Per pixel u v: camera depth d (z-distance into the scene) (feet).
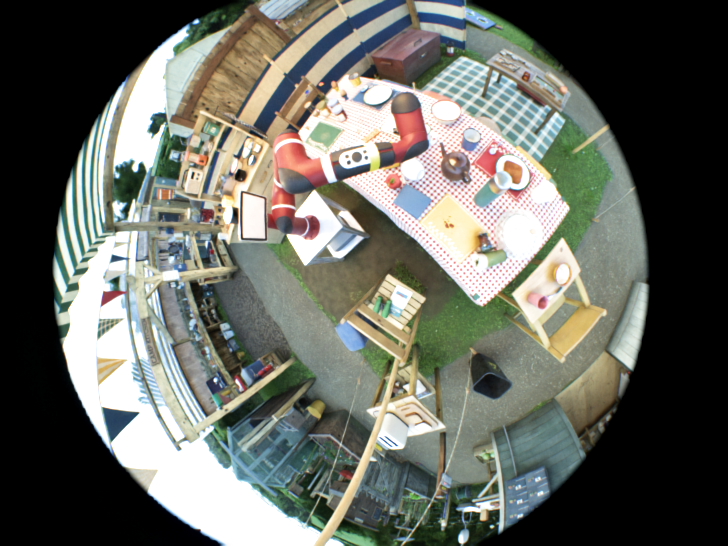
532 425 2.244
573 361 1.977
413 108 0.879
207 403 7.615
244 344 11.526
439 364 4.594
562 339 1.228
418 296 3.367
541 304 1.392
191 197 3.120
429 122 1.848
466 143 1.560
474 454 3.566
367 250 5.266
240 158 3.774
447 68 2.454
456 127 1.674
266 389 10.466
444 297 4.342
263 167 3.547
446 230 2.108
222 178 3.673
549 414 1.923
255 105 2.715
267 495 145.899
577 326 1.030
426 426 2.520
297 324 7.479
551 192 1.029
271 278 7.901
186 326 10.383
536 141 1.986
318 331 6.879
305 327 7.238
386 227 4.854
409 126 0.996
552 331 2.616
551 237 2.478
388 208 2.475
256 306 9.169
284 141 1.138
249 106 2.628
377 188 2.495
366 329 2.757
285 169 1.214
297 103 3.449
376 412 3.248
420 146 1.080
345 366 6.511
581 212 1.661
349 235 4.601
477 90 2.355
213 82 1.506
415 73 2.846
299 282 6.937
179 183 2.751
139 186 26.283
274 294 7.967
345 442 5.479
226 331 12.130
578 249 1.942
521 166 1.296
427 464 5.227
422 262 4.515
